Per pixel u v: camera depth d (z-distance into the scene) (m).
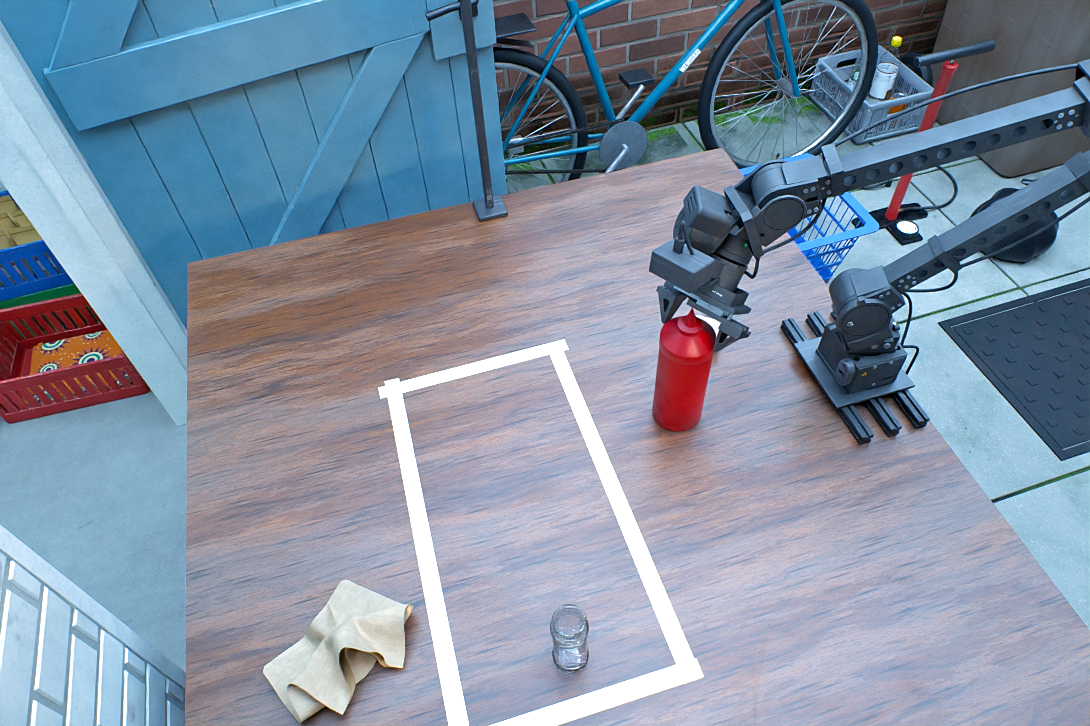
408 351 1.333
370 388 1.284
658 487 1.144
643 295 1.397
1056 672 0.956
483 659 0.993
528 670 0.982
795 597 1.029
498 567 1.072
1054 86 2.424
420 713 0.954
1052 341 2.245
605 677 0.973
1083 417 2.073
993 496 1.937
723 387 1.257
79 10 1.318
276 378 1.305
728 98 3.000
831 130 2.725
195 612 1.048
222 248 1.788
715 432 1.202
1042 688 0.945
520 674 0.979
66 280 2.297
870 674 0.963
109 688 1.084
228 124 1.596
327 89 1.647
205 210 1.703
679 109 2.969
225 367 1.325
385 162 1.839
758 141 2.924
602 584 1.051
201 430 1.242
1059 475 1.968
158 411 2.208
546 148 2.904
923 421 1.181
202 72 1.482
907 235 2.517
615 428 1.214
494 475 1.167
